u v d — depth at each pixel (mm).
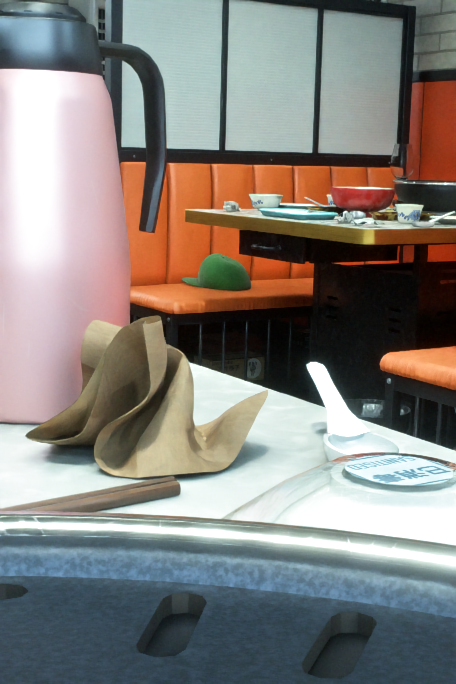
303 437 678
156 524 184
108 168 703
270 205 3476
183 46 4019
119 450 615
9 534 182
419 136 4650
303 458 631
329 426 640
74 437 602
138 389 643
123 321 724
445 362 2611
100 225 695
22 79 672
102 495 532
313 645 147
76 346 692
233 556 170
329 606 162
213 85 4112
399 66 4578
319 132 4408
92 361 643
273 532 181
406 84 4582
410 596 161
